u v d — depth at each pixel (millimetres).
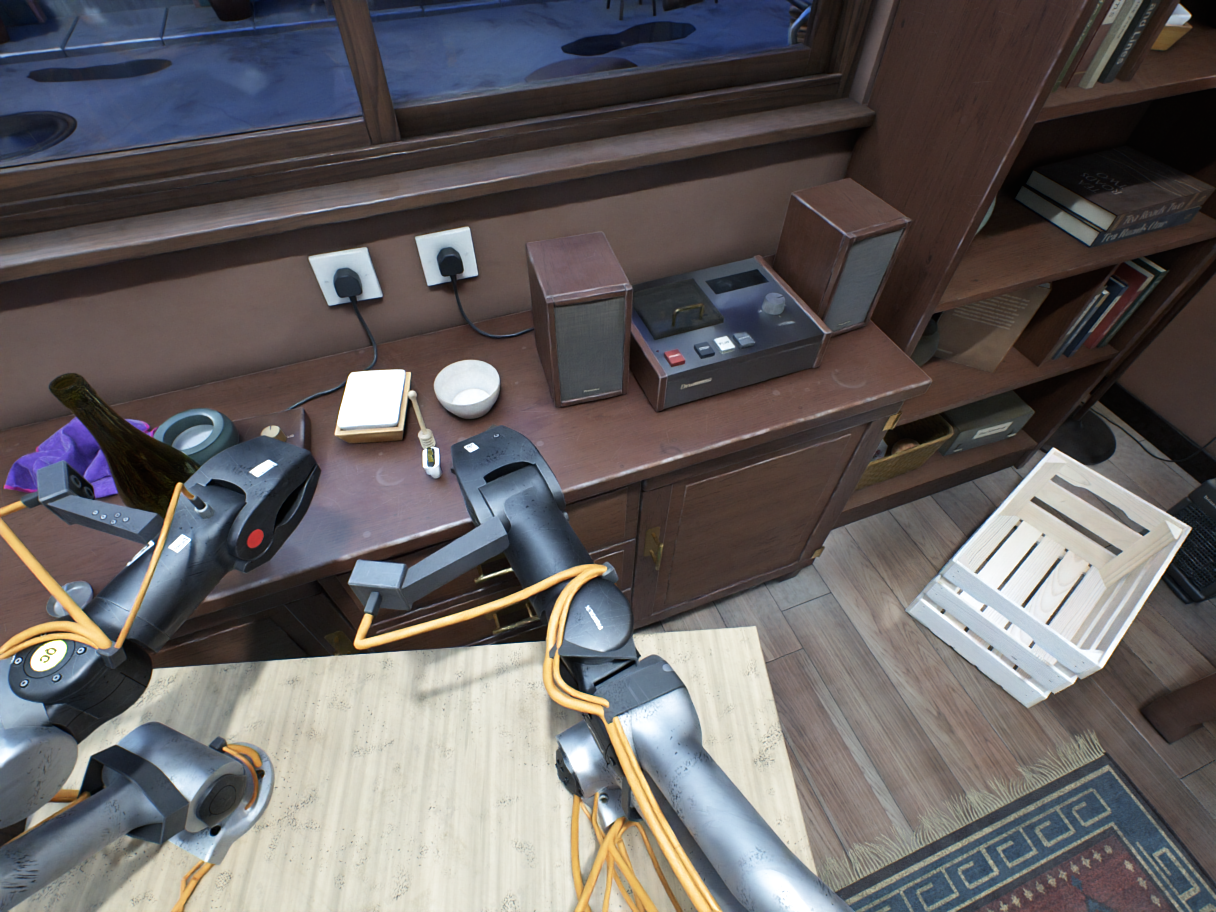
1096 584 1579
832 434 1057
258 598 807
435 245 951
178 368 961
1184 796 1288
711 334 946
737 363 926
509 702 745
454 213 934
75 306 840
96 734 721
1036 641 1273
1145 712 1375
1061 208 1194
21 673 441
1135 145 1327
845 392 976
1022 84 794
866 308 1042
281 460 583
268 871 637
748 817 349
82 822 506
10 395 898
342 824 664
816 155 1094
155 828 565
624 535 1041
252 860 643
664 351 921
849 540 1683
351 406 902
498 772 696
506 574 995
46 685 436
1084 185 1182
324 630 929
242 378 994
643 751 412
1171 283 1335
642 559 1142
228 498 548
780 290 1017
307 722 730
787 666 1461
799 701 1410
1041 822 1253
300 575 778
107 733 722
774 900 311
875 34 982
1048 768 1319
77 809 514
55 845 484
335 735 721
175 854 646
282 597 824
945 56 884
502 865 640
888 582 1602
